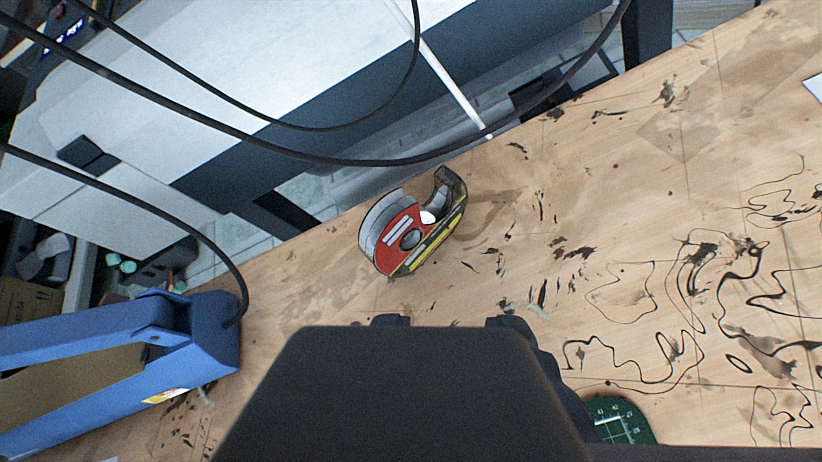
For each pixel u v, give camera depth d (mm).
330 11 499
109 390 465
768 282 297
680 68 380
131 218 712
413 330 59
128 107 555
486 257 393
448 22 541
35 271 1984
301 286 475
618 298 334
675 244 330
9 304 1749
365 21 517
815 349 274
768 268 300
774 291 294
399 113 646
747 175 326
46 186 622
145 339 407
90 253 2033
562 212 378
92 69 272
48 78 601
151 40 524
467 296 388
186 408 482
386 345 55
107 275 2189
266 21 499
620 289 335
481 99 1569
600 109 399
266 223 1048
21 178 609
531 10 551
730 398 283
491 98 1551
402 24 310
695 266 319
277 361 52
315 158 377
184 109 311
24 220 2086
